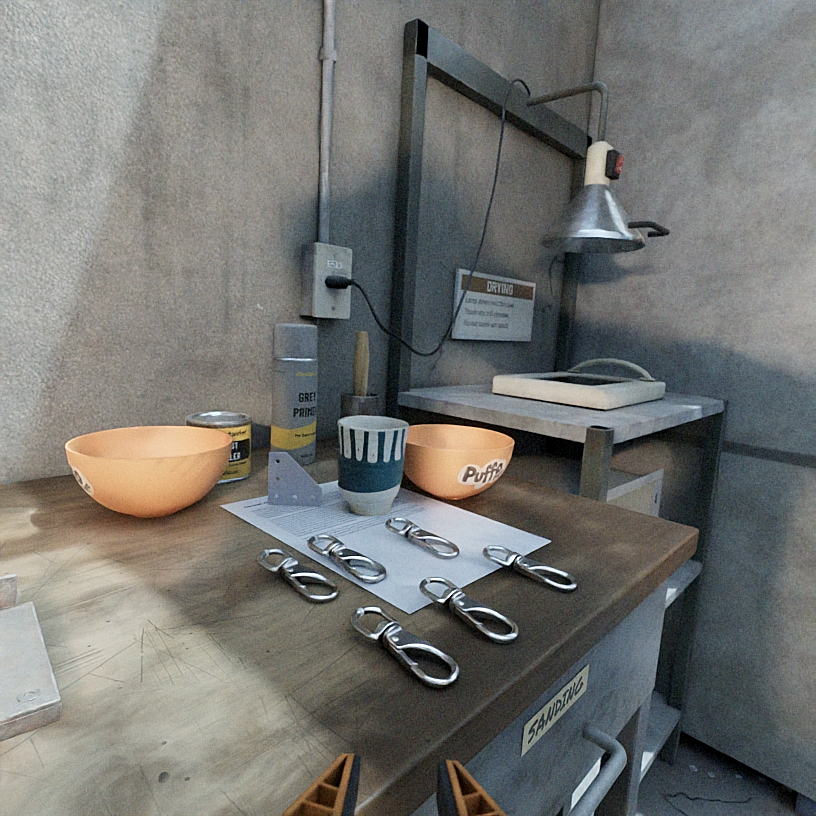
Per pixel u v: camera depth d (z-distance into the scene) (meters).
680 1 1.320
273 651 0.343
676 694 1.374
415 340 1.104
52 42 0.602
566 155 1.440
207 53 0.725
